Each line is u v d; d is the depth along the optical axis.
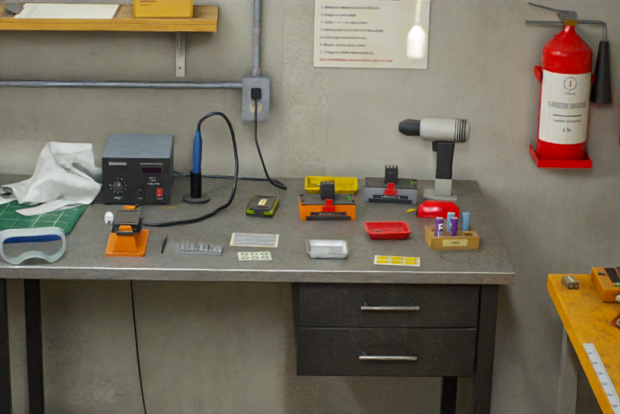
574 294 3.636
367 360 3.865
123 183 4.125
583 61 4.206
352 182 4.348
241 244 3.885
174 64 4.306
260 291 4.522
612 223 4.493
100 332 4.546
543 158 4.307
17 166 4.382
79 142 4.366
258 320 4.550
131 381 4.598
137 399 4.617
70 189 4.117
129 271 3.725
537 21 4.227
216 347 4.573
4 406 3.869
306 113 4.361
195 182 4.168
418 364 3.873
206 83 4.301
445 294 3.817
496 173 4.435
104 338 4.553
